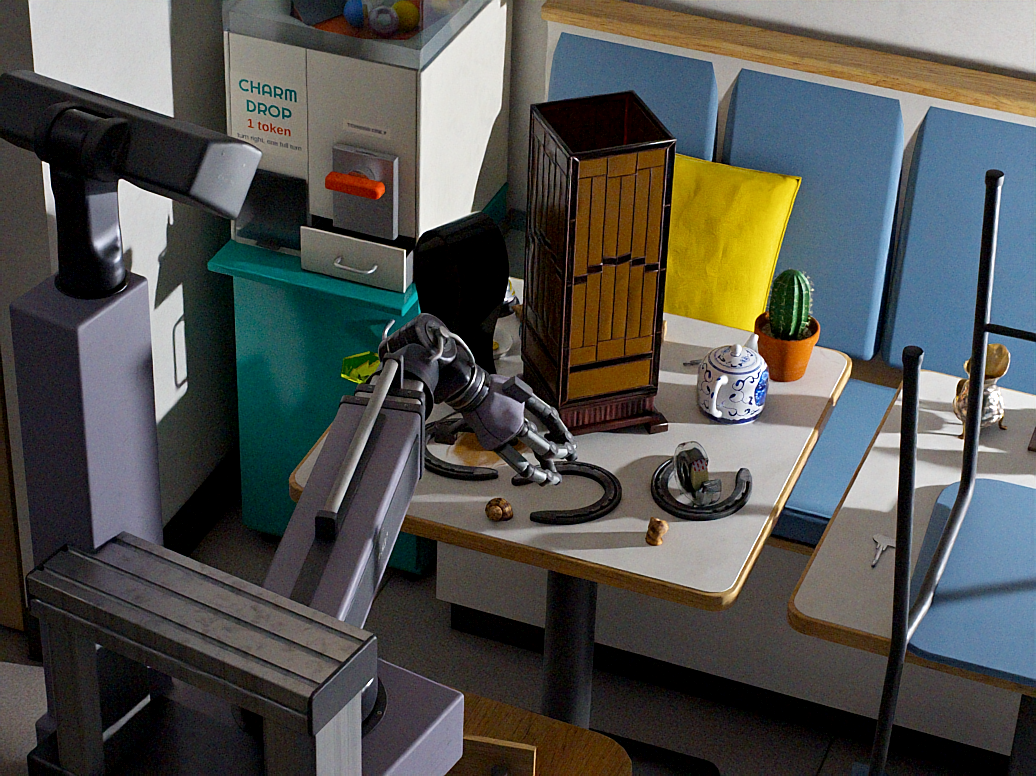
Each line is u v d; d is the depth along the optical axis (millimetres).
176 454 4241
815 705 4008
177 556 2433
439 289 3421
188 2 3892
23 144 2347
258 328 4110
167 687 2633
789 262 4020
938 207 3884
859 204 3931
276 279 3946
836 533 3230
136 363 2392
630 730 4021
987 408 3394
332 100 3822
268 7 3881
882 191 3907
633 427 3414
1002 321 3928
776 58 3844
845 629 3071
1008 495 3290
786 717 4043
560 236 3216
